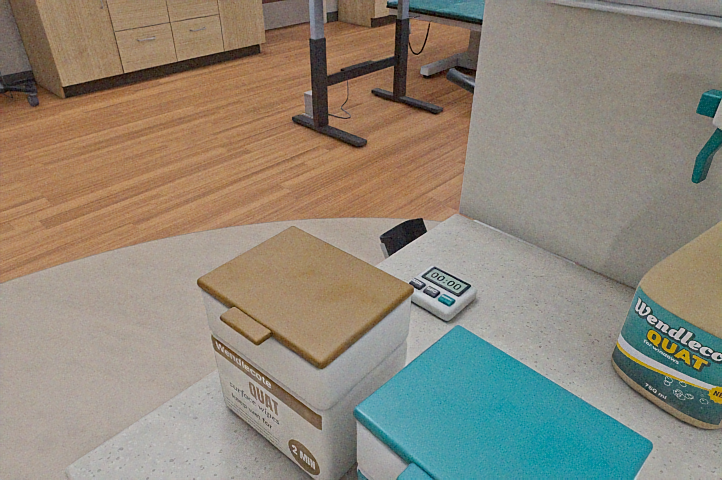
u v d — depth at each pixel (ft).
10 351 5.688
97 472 1.366
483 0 13.300
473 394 1.000
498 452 0.898
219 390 1.591
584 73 1.820
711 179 1.685
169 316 6.175
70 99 12.251
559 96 1.913
